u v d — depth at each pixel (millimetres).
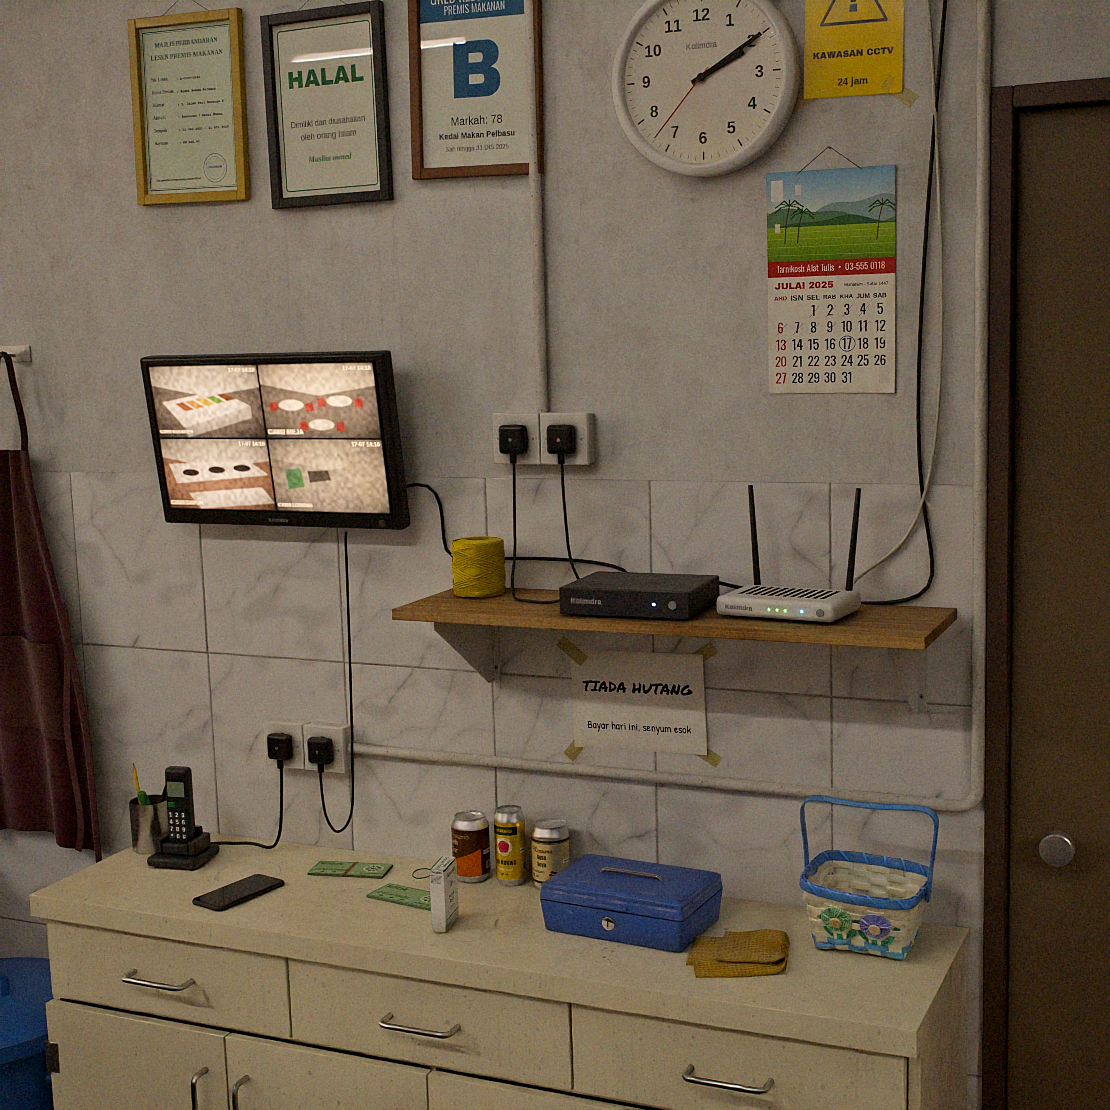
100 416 3108
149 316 3026
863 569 2532
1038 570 2441
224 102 2883
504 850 2778
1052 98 2307
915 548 2494
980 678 2461
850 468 2518
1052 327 2382
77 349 3107
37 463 3189
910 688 2467
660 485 2653
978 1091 2579
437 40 2694
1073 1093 2536
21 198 3110
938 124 2388
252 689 3053
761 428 2567
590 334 2665
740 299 2551
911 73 2393
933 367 2442
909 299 2443
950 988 2407
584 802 2796
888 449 2489
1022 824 2507
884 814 2577
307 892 2792
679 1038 2353
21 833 3350
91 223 3050
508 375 2737
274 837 3082
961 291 2409
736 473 2596
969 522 2454
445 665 2871
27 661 3235
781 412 2550
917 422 2456
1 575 3212
